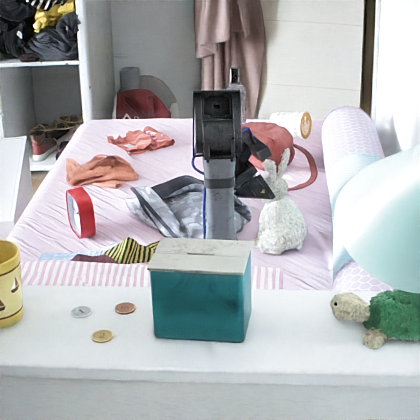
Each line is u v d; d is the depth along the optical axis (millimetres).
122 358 957
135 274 1477
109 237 2165
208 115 1690
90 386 965
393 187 595
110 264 1492
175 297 960
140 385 963
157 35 4027
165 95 3979
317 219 2258
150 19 3986
